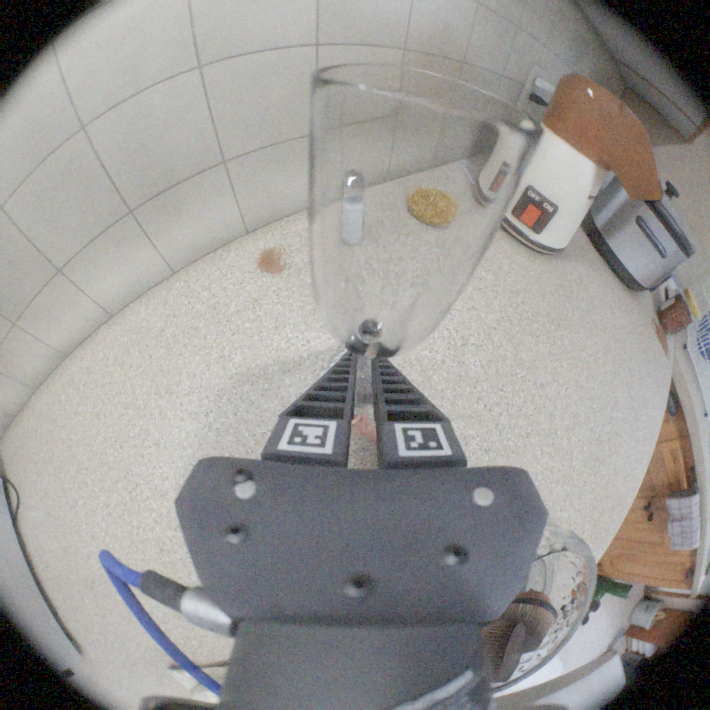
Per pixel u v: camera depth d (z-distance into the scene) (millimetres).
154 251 224
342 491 59
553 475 202
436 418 103
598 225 324
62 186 90
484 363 245
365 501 56
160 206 187
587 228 384
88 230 144
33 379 179
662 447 368
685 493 224
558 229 262
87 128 71
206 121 144
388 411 107
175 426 205
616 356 262
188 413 211
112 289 216
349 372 151
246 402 219
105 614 96
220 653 115
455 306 268
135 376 219
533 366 247
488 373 241
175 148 148
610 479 195
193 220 228
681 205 264
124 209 160
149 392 214
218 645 120
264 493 57
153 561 150
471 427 220
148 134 119
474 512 51
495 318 266
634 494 182
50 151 56
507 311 271
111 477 176
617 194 250
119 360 224
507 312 270
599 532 170
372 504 56
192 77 97
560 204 231
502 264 299
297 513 52
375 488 60
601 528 171
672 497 264
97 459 180
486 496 54
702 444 195
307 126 204
